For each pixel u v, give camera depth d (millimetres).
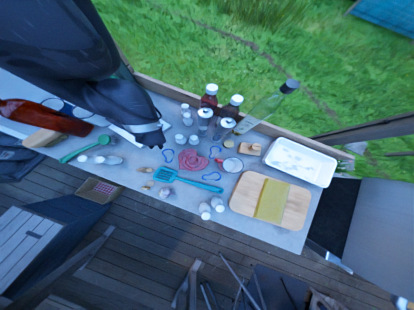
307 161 450
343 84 2249
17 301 528
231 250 1126
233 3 2564
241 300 1033
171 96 453
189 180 383
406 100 2268
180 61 2030
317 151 437
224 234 1155
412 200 294
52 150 382
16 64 90
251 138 456
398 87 2340
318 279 1131
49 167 1165
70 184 1145
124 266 1024
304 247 1190
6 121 472
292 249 372
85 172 1183
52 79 116
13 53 79
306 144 418
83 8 132
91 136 404
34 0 62
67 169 1175
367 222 335
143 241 1082
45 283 615
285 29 2491
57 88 122
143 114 170
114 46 180
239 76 2038
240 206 371
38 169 1152
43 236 675
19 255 645
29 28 67
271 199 376
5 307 431
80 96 142
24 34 69
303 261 1158
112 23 2118
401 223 288
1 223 673
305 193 401
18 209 696
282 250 1165
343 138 377
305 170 440
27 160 1160
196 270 1026
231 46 2255
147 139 219
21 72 99
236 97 269
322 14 2708
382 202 333
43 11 65
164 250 1079
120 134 399
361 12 2706
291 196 394
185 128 442
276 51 2319
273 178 404
